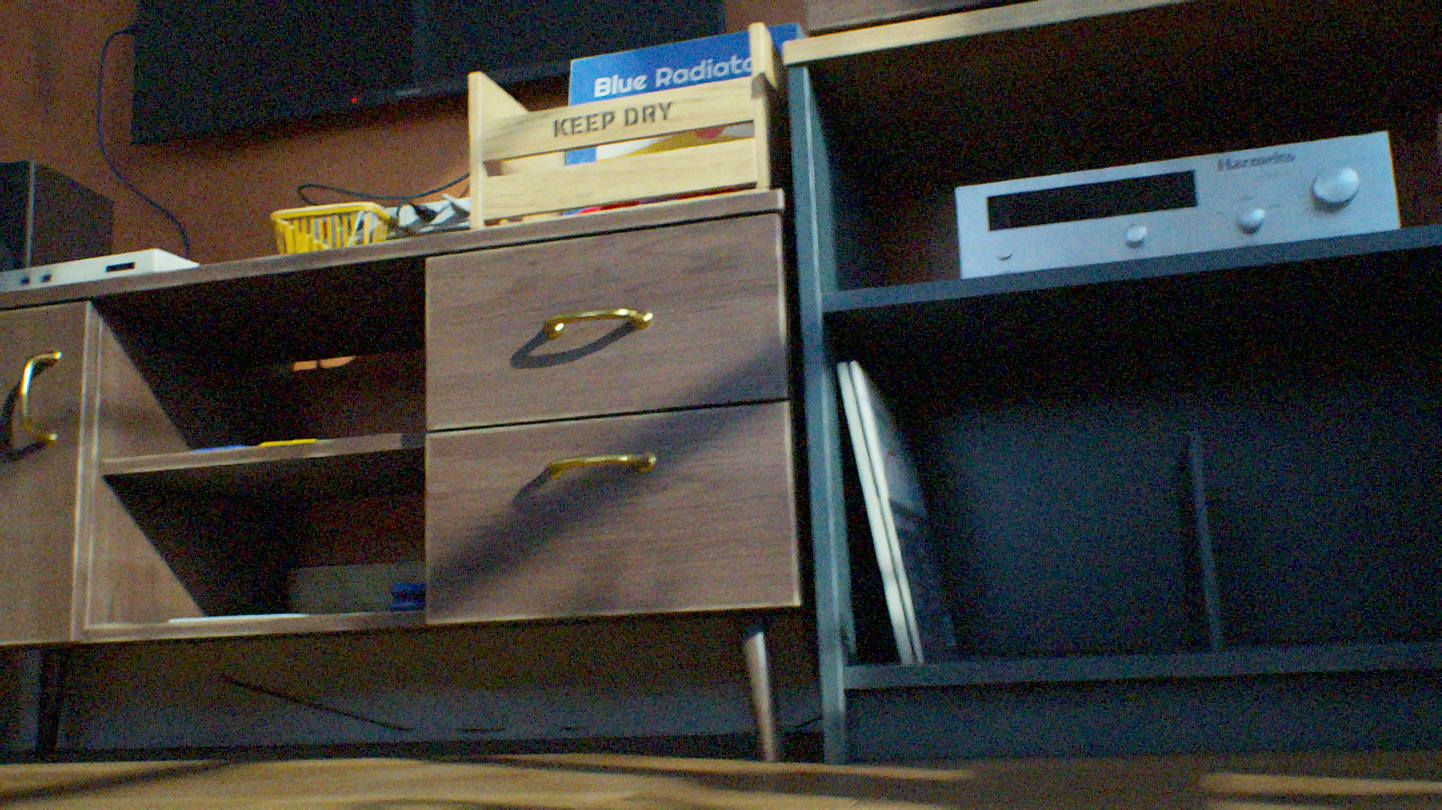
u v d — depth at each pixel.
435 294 1.459
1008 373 1.684
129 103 2.186
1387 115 1.608
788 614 1.692
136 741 1.958
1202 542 1.250
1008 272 1.373
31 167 1.859
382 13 1.994
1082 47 1.379
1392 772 0.999
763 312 1.354
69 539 1.533
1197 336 1.536
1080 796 0.945
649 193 1.438
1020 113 1.549
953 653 1.543
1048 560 1.632
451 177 1.998
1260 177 1.321
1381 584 1.528
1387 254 1.219
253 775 1.418
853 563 1.386
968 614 1.646
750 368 1.347
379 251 1.483
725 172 1.416
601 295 1.406
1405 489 1.538
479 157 1.507
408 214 1.968
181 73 2.076
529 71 1.910
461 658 1.848
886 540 1.336
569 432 1.389
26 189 1.848
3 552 1.555
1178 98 1.525
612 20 1.887
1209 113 1.575
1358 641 1.383
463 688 1.840
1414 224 1.622
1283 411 1.588
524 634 1.829
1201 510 1.255
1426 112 1.604
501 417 1.413
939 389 1.704
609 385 1.386
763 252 1.365
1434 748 1.152
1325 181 1.285
